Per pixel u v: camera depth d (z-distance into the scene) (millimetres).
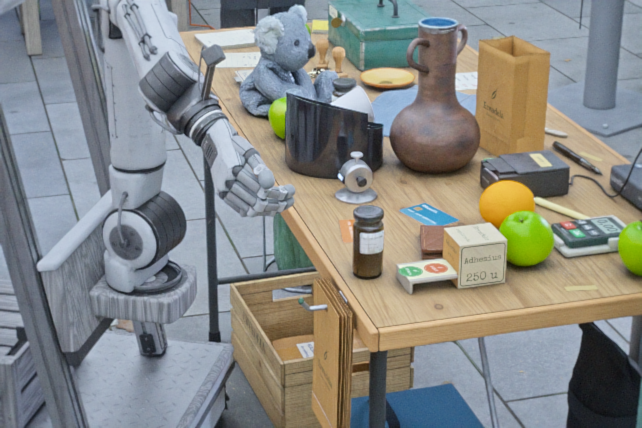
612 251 1956
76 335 2354
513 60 2222
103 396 2679
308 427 2844
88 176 4249
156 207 2390
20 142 4537
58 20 2578
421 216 2078
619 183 2151
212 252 3139
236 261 3668
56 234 3833
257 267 3632
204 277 3576
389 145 2374
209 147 1841
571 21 5991
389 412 2498
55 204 4038
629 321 3345
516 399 3003
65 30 2583
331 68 2802
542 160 2165
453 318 1766
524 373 3108
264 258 3543
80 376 2751
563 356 3182
